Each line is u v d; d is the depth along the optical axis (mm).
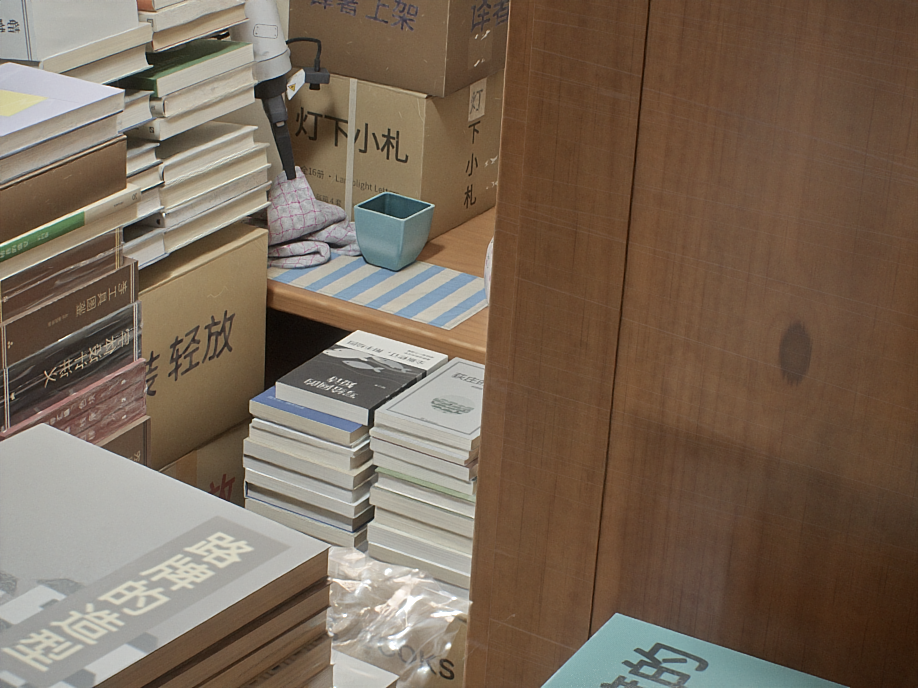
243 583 739
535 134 1096
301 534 773
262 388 3054
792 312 1058
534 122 1094
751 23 1018
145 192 2698
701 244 1071
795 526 1097
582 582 1174
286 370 3315
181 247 2887
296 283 3055
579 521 1162
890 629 1088
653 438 1123
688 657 1043
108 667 685
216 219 2864
